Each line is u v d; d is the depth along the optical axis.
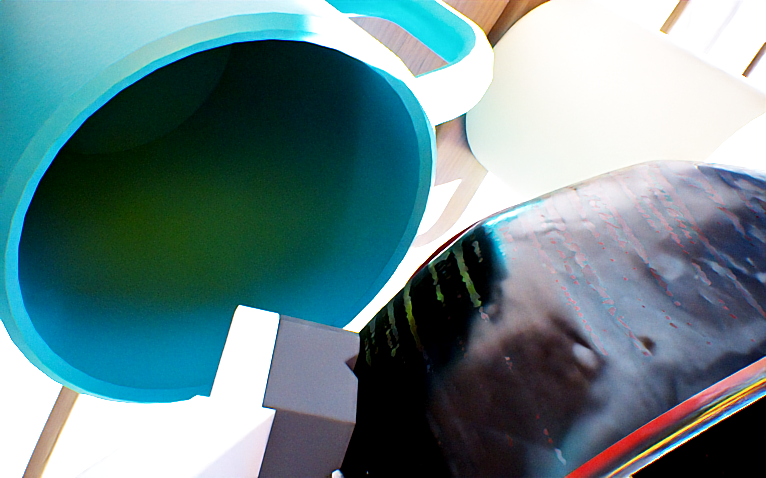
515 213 0.096
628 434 0.062
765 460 0.150
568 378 0.068
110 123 0.197
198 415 0.066
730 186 0.085
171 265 0.172
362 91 0.148
